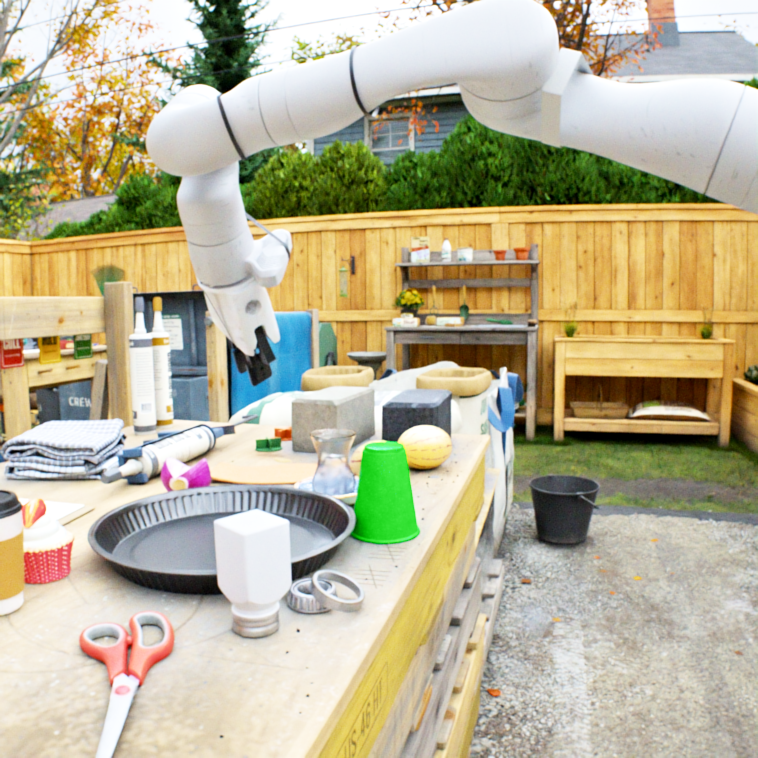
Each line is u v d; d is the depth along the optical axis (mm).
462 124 6556
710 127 431
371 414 1313
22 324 1278
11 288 6544
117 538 708
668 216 4855
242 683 434
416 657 762
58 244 6645
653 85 484
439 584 833
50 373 3050
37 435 992
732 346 4269
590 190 5783
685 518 2959
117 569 612
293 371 2575
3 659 446
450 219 5384
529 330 4676
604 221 5027
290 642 495
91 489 929
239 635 505
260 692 423
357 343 5763
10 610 520
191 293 5010
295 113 552
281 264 703
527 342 4727
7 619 511
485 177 6095
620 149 500
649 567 2410
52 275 6731
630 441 4677
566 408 5279
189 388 4330
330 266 5763
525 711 1542
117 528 718
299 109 549
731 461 3995
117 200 7605
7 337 1239
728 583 2203
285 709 404
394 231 5554
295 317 2605
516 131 549
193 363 5129
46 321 1347
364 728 509
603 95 511
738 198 452
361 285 5696
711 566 2371
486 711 1555
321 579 581
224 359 2063
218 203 646
